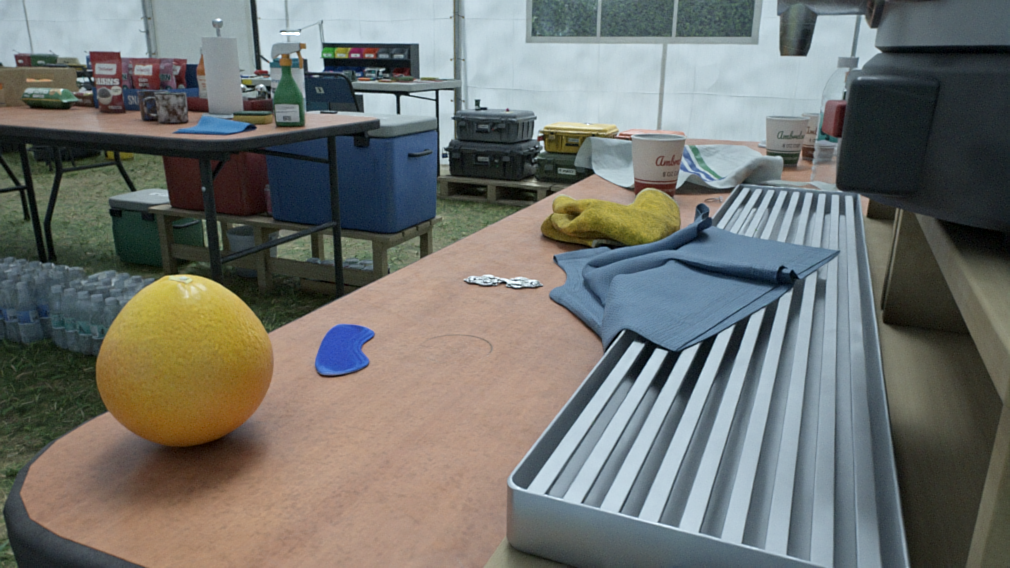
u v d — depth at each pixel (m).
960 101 0.285
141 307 0.375
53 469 0.387
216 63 2.228
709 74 4.760
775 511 0.287
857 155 0.310
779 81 4.609
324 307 0.632
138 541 0.331
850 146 0.310
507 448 0.411
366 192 2.712
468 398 0.470
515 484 0.305
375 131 2.623
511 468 0.392
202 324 0.375
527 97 5.283
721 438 0.341
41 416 2.000
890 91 0.299
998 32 0.274
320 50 5.849
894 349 0.516
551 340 0.566
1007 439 0.205
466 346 0.552
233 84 2.265
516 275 0.728
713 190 1.189
